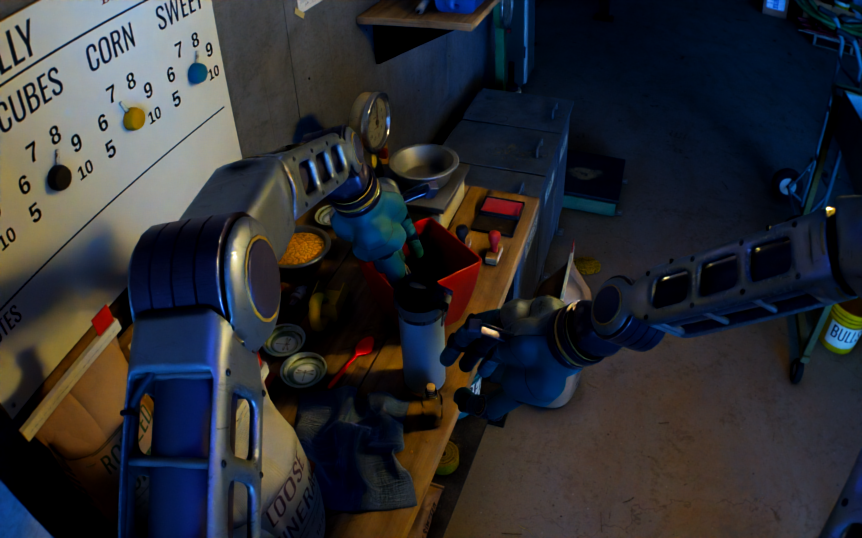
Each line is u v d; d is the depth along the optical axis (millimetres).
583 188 3165
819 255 461
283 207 599
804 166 3499
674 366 2370
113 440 829
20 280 856
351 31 1799
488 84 3445
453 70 2799
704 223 3075
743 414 2148
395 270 1094
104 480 833
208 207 541
